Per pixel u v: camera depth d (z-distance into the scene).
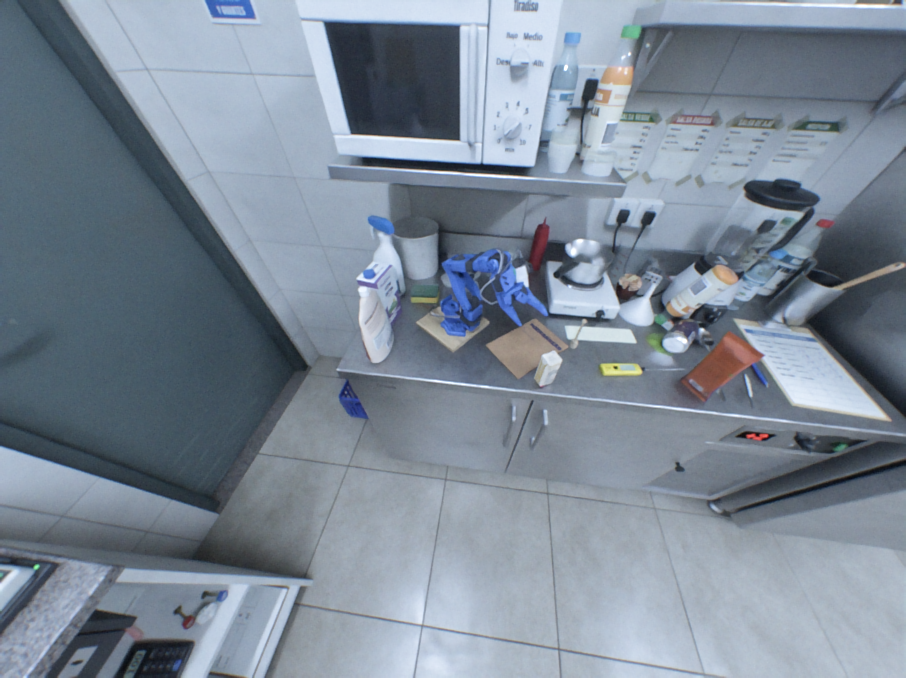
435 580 1.127
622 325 0.900
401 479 1.382
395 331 0.858
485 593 1.104
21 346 0.729
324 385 1.743
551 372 0.680
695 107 0.773
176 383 1.109
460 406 0.855
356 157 0.670
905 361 0.735
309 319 1.640
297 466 1.412
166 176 0.958
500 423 0.907
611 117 0.602
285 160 1.004
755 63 0.700
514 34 0.457
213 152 1.014
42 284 0.753
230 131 0.956
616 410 0.765
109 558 0.629
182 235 1.077
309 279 1.410
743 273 0.810
